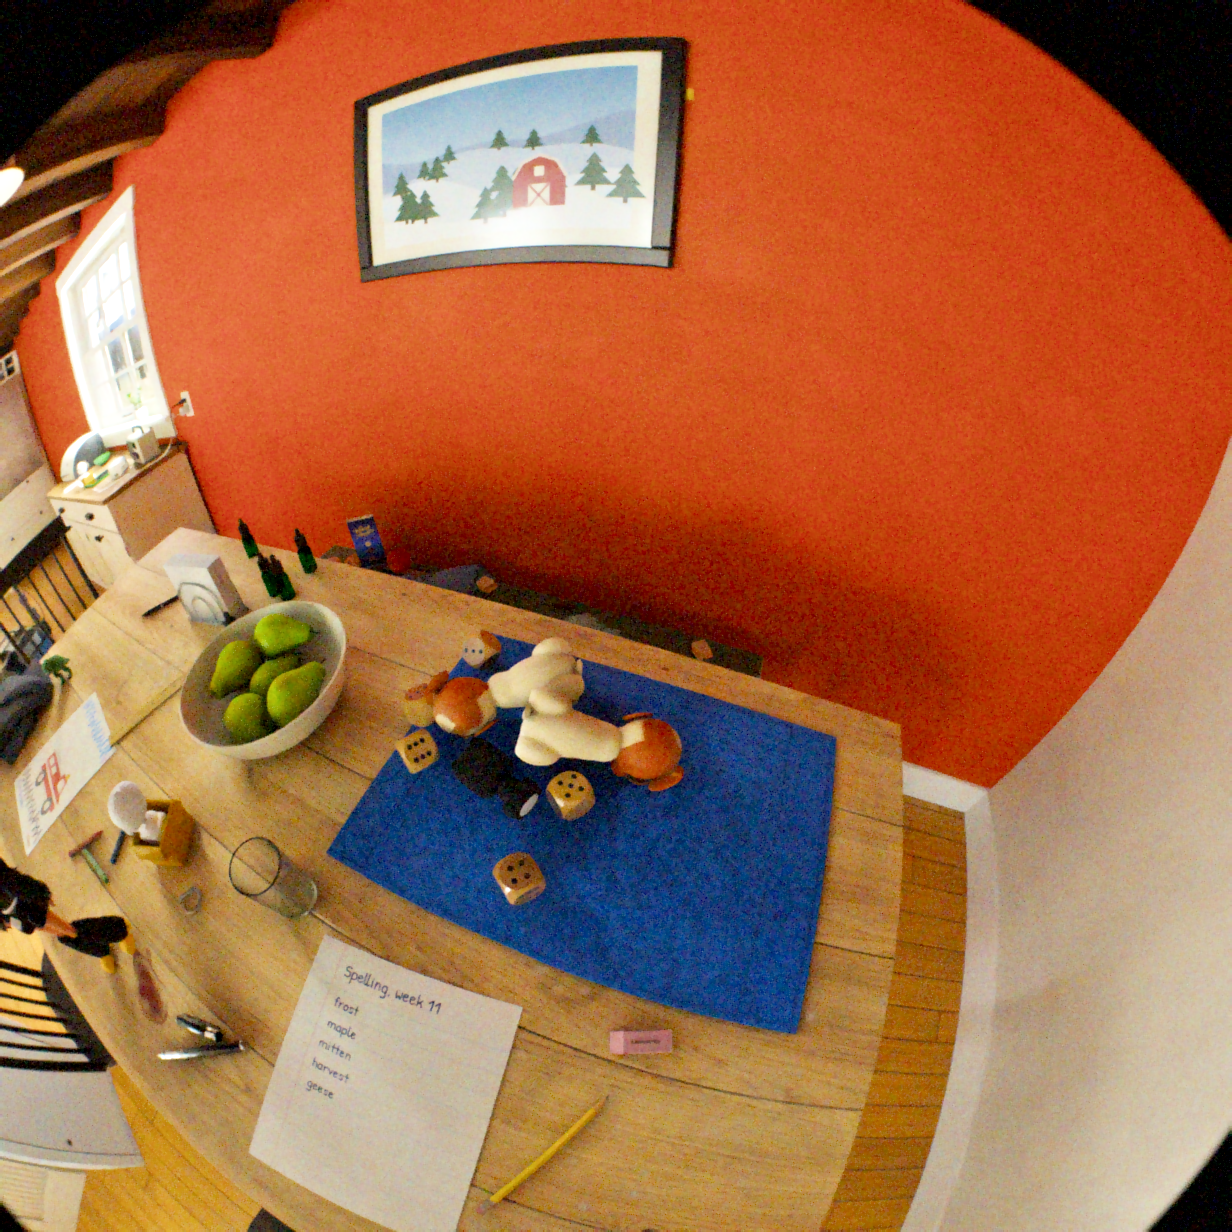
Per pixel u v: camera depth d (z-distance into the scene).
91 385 1.379
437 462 1.169
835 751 0.575
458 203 0.626
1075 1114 0.296
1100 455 0.496
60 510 1.427
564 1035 0.366
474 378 0.958
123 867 0.408
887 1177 0.597
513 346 0.874
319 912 0.424
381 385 1.035
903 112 0.235
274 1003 0.351
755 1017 0.371
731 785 0.543
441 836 0.490
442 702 0.530
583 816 0.514
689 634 1.170
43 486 2.187
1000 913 0.938
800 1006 0.374
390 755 0.559
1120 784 0.627
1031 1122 0.397
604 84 0.368
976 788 1.225
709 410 0.848
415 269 0.755
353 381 1.045
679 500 1.023
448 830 0.495
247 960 0.375
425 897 0.444
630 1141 0.297
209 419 1.295
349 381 1.048
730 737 0.588
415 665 0.657
